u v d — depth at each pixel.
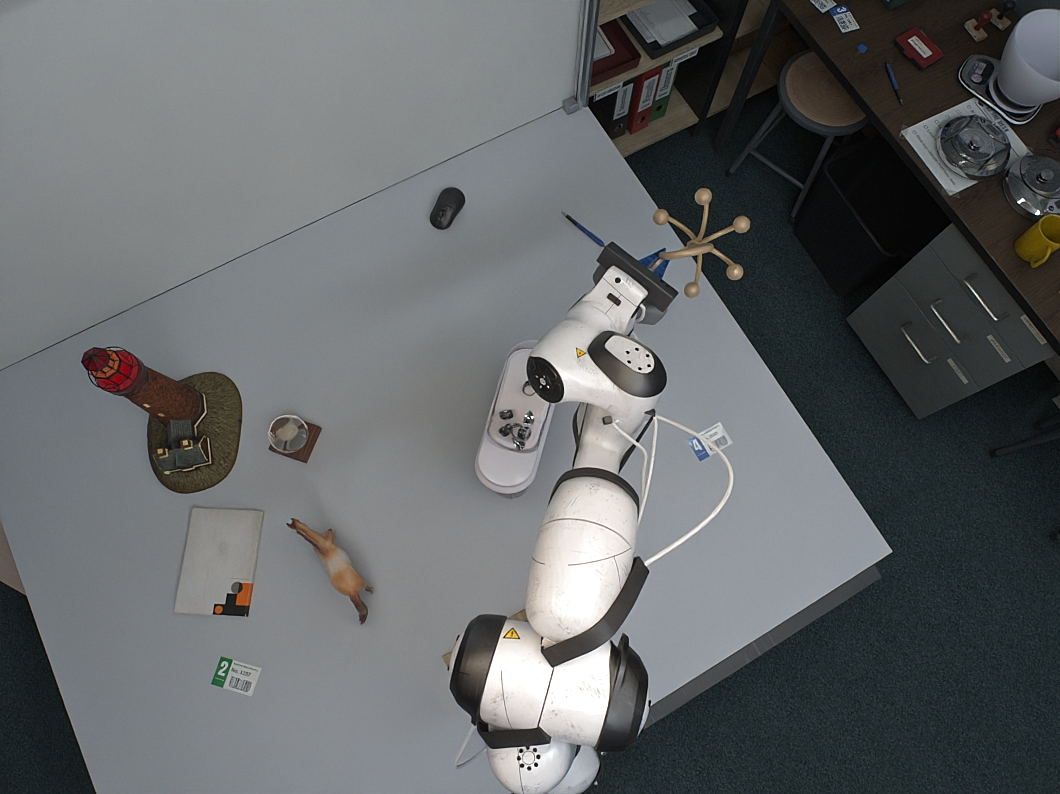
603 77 2.118
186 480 1.449
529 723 0.711
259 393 1.530
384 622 1.399
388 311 1.591
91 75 1.059
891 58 1.886
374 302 1.597
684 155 2.659
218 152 1.321
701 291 1.622
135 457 1.484
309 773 1.318
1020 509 2.296
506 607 1.413
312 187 1.544
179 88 1.158
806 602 1.427
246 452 1.492
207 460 1.425
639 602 1.421
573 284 1.620
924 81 1.866
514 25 1.428
